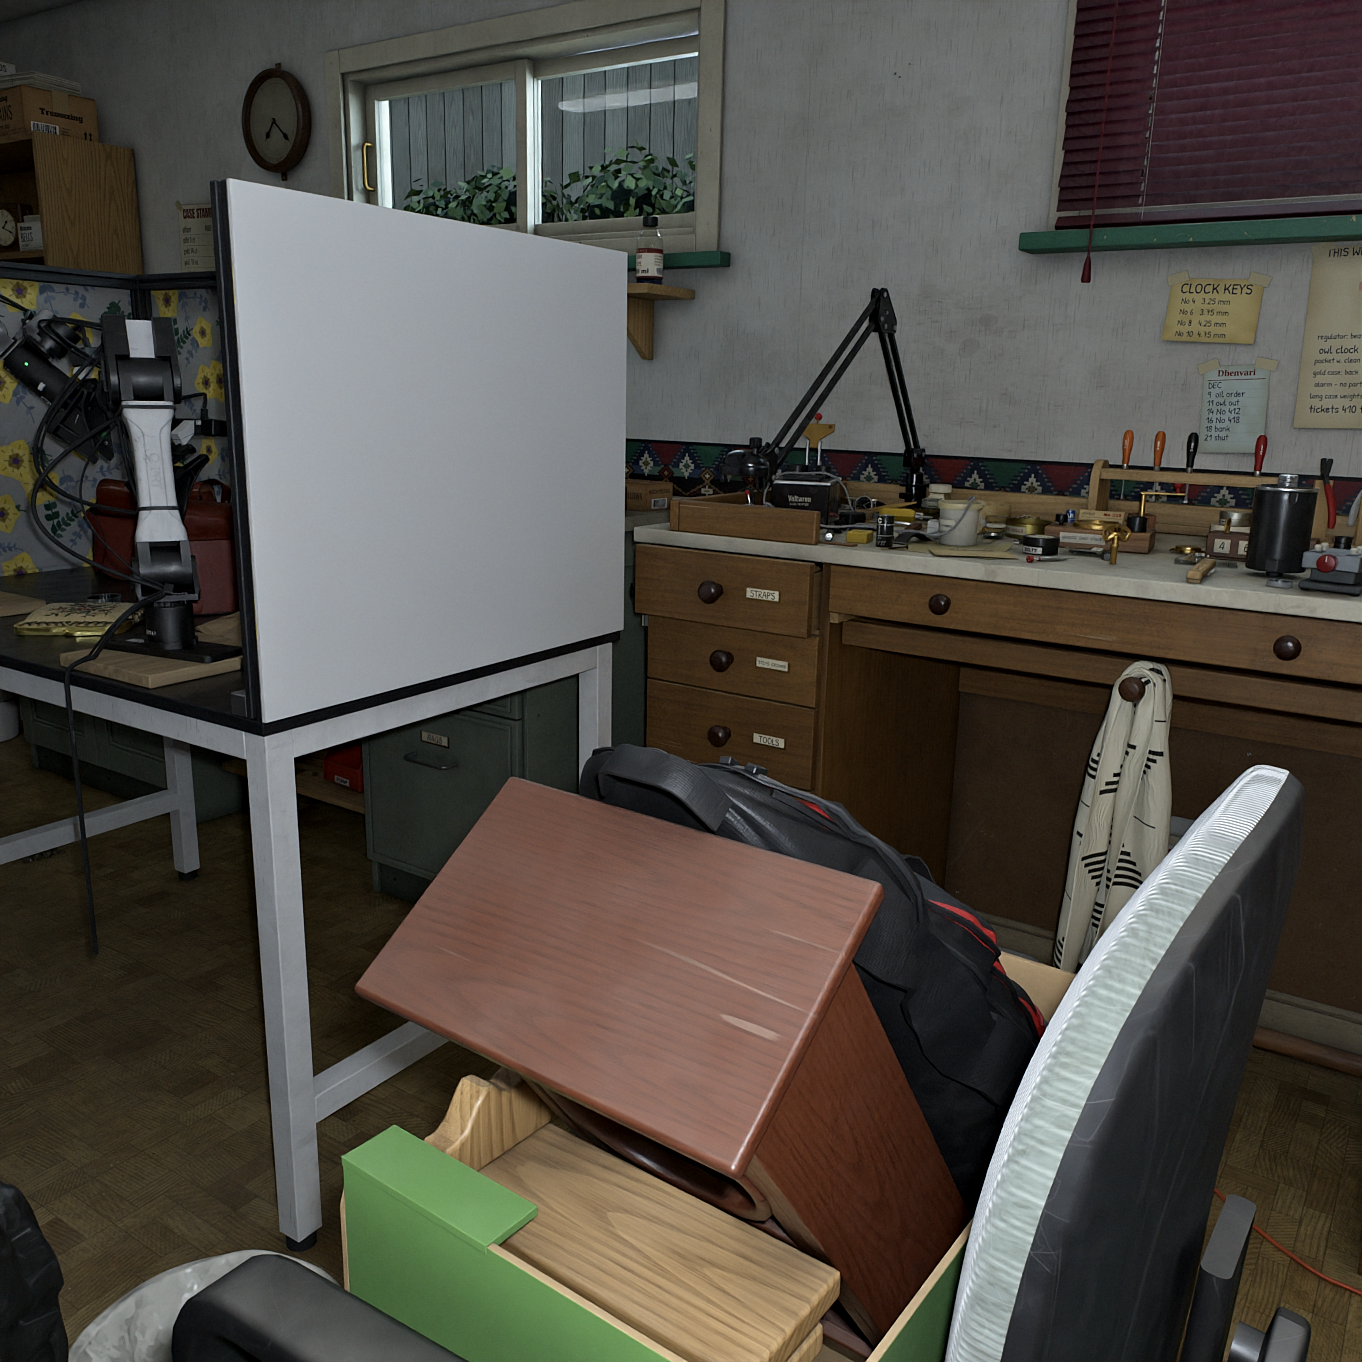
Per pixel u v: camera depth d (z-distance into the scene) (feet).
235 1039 6.872
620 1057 1.582
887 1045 1.940
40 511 7.810
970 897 8.156
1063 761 7.603
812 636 6.102
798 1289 1.830
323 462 4.575
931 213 7.470
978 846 8.050
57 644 5.770
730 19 7.984
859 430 8.024
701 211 8.339
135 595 5.281
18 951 7.853
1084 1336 1.448
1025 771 7.760
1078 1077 1.374
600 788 1.913
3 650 5.617
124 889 8.841
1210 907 1.490
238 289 4.150
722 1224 1.969
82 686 5.196
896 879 1.986
